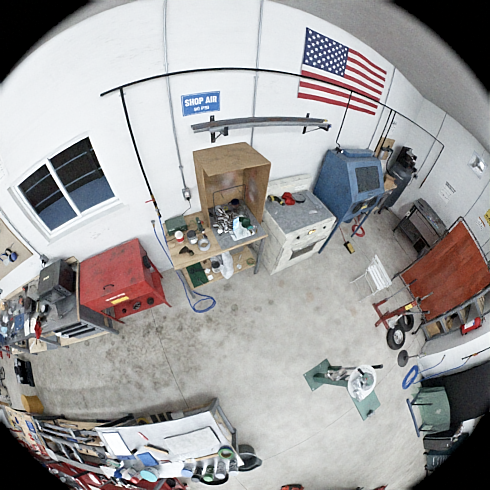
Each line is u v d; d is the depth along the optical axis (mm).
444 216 2218
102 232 1523
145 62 602
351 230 3123
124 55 478
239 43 694
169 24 401
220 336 2079
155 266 2372
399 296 2368
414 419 1007
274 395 1679
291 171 2065
